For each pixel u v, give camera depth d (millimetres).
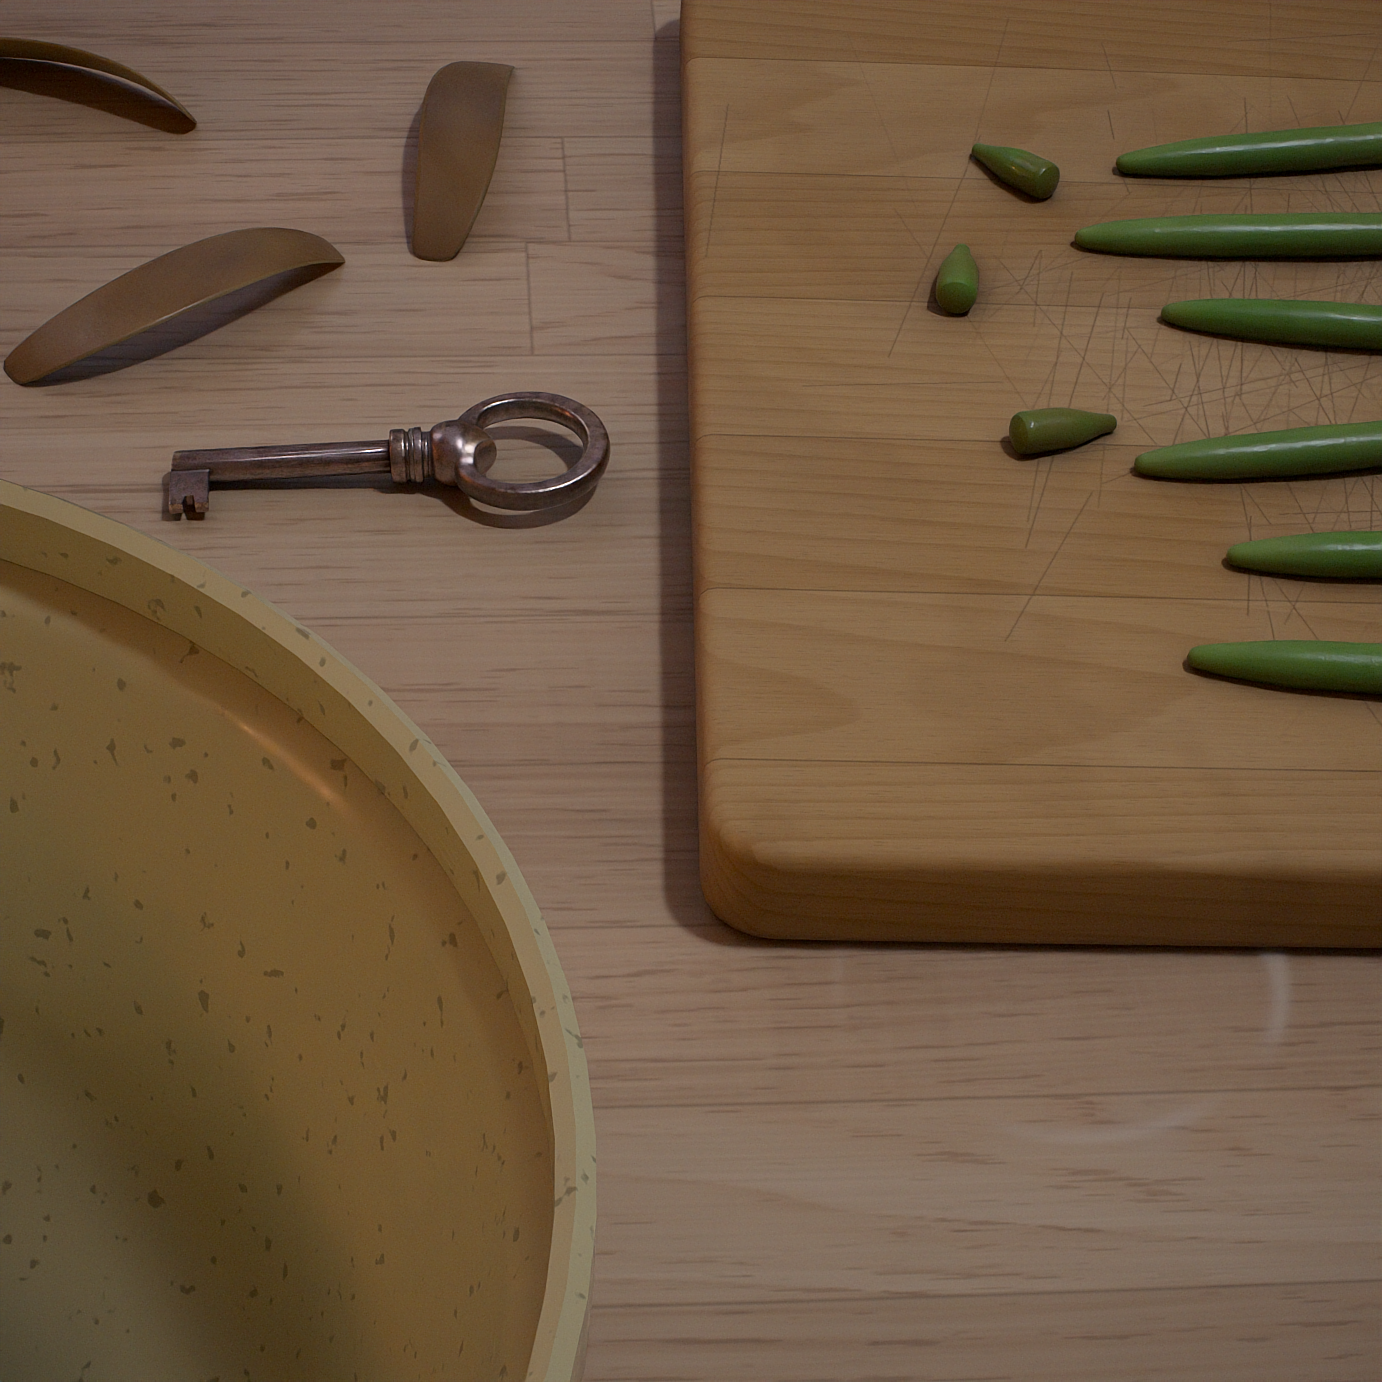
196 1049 468
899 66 727
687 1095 543
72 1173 485
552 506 640
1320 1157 538
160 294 673
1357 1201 532
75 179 720
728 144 703
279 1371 457
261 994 455
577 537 641
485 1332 390
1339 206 696
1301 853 559
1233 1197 532
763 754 571
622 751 599
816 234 680
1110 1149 538
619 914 571
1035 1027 556
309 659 437
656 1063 547
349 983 439
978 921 564
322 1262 449
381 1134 434
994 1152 536
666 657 618
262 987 455
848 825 559
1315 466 628
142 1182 479
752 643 591
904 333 658
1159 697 585
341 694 434
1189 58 735
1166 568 610
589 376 677
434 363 678
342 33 766
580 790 592
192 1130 472
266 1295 462
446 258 703
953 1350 508
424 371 676
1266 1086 549
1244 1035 557
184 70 752
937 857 556
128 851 467
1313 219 679
